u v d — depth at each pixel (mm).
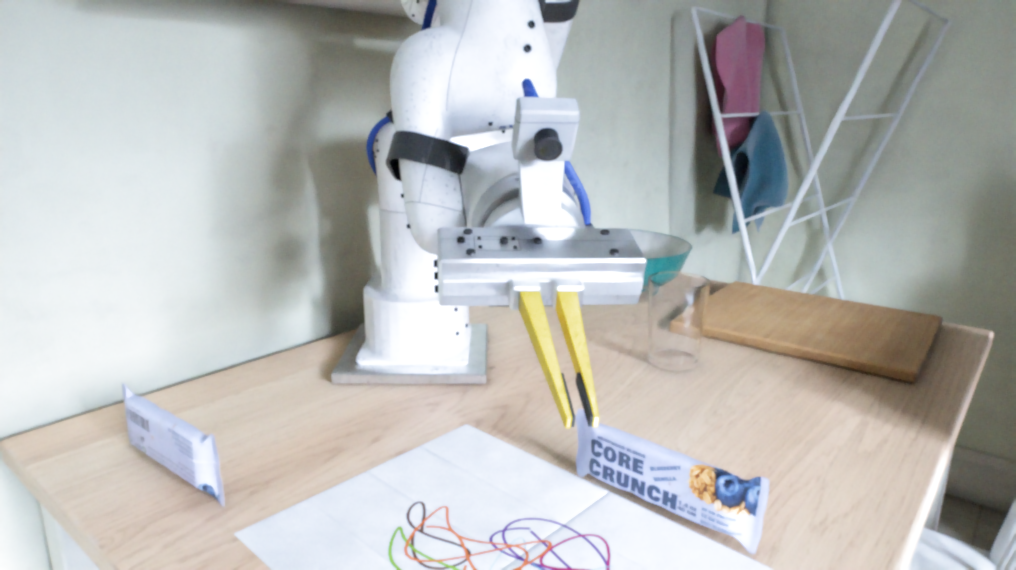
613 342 886
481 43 482
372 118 920
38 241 642
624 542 488
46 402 672
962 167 1707
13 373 645
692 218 1788
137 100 687
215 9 732
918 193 1780
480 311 1007
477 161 484
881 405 711
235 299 810
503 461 595
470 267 399
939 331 940
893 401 721
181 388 736
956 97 1687
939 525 1720
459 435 639
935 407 708
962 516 1759
